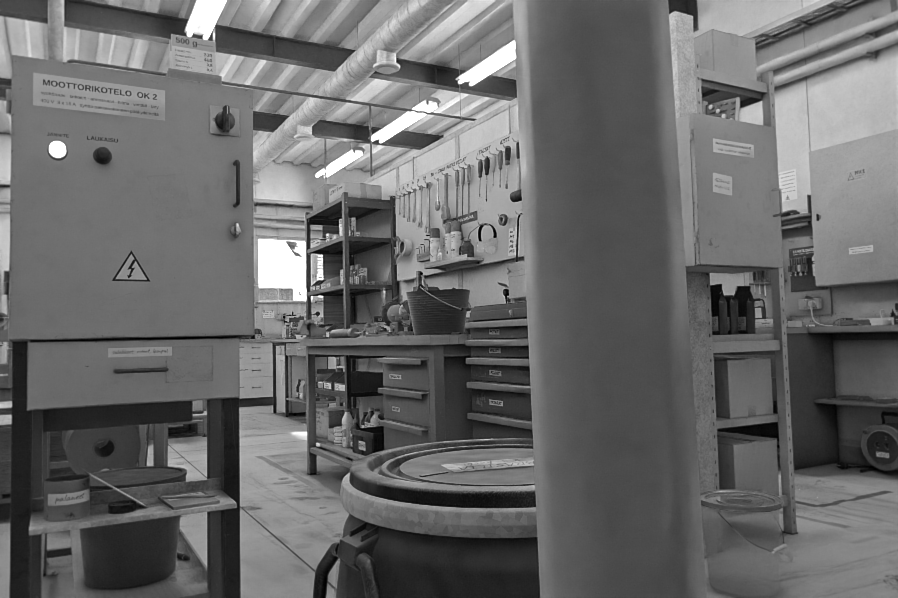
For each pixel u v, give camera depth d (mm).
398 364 3447
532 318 118
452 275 4478
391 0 5691
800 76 4831
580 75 109
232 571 1808
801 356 4524
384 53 5448
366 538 707
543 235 112
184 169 1649
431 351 3140
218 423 1896
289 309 10713
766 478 3058
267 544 3073
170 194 1630
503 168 3886
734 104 2733
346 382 4931
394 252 5164
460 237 4197
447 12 5988
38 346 1491
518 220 3687
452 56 6966
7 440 3588
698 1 5712
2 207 9019
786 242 4989
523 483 715
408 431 3265
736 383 3024
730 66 3116
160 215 1617
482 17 6057
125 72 1601
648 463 105
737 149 2661
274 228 10681
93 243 1548
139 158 1603
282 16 6023
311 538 3150
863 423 4520
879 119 4446
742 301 3164
